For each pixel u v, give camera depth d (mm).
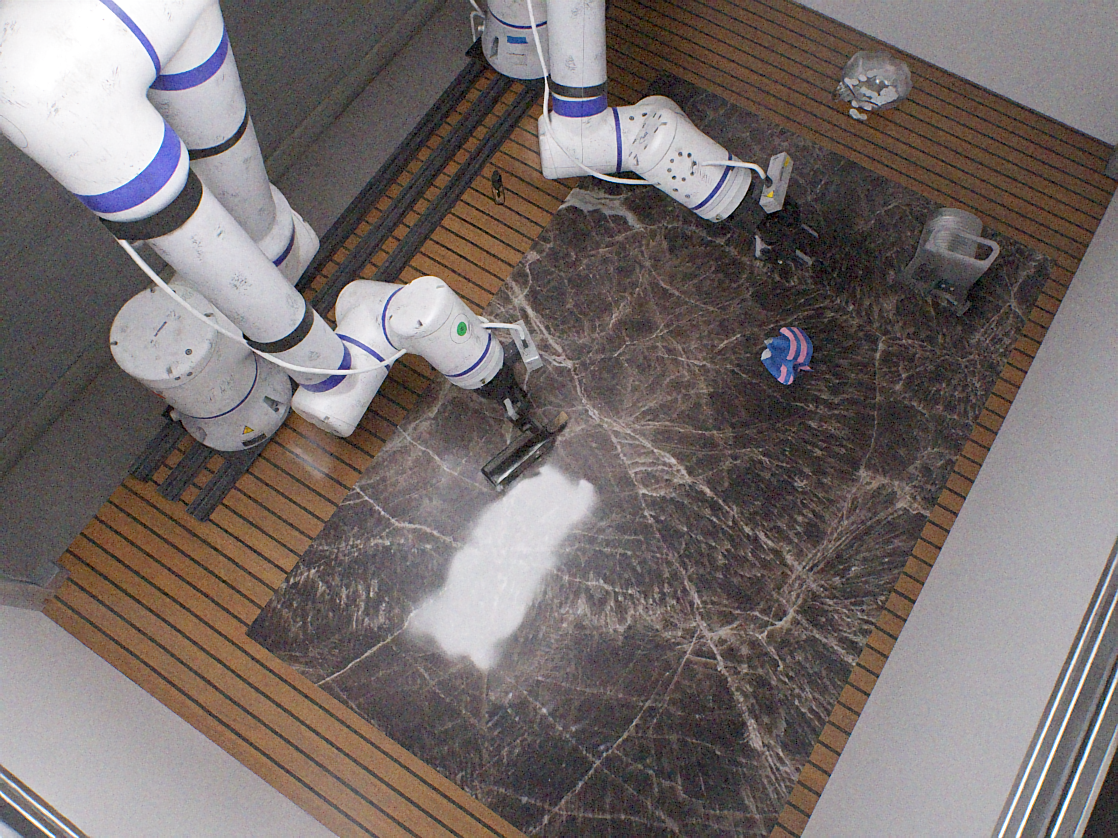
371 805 1250
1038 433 1244
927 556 1363
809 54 1714
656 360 1487
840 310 1515
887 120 1655
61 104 645
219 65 803
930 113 1660
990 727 878
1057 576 928
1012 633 953
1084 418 1110
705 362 1484
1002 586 1054
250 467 1431
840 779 1208
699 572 1359
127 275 2308
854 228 1572
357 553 1378
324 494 1413
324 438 1447
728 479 1411
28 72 626
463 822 1240
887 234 1567
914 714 1088
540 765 1265
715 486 1407
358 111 2710
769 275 1541
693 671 1307
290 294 973
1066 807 660
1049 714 709
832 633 1324
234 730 1288
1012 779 782
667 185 1172
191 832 933
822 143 1639
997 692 907
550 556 1372
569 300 1530
